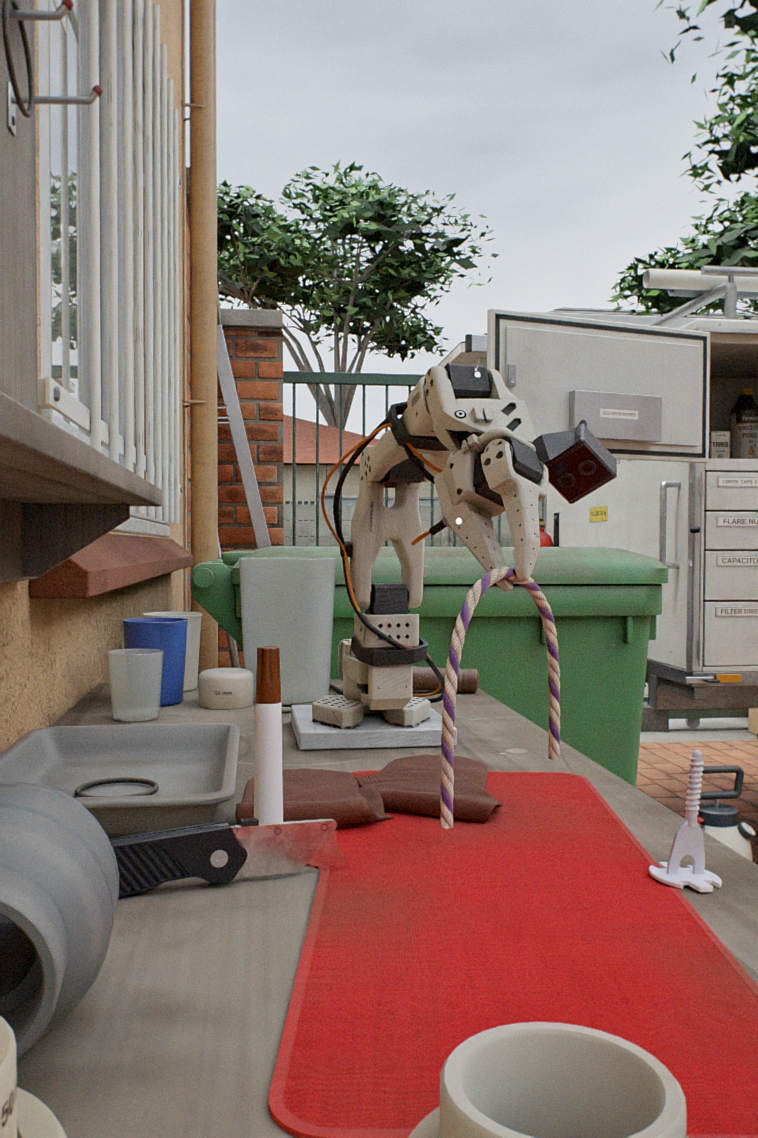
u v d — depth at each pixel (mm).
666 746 4912
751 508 2509
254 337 4704
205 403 2776
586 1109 216
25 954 354
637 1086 206
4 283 721
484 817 603
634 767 1404
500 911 460
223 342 4217
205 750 785
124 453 1347
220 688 1039
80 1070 324
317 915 454
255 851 505
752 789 4045
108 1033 348
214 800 566
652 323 3006
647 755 4701
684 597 2546
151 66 1608
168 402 2036
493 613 1336
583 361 2276
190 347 2791
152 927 445
